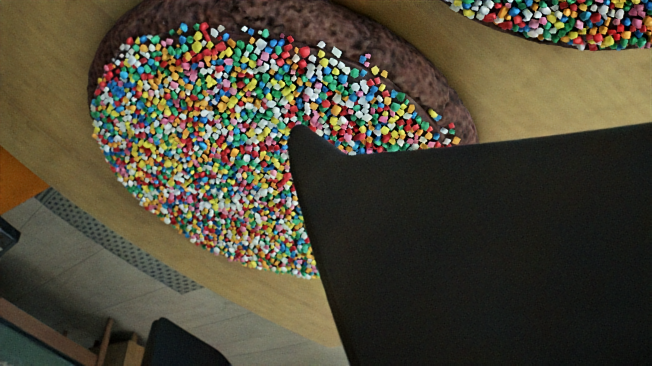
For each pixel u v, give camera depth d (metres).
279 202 0.137
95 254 1.790
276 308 0.199
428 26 0.120
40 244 1.839
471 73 0.126
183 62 0.111
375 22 0.117
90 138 0.148
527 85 0.128
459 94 0.130
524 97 0.130
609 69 0.125
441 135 0.123
